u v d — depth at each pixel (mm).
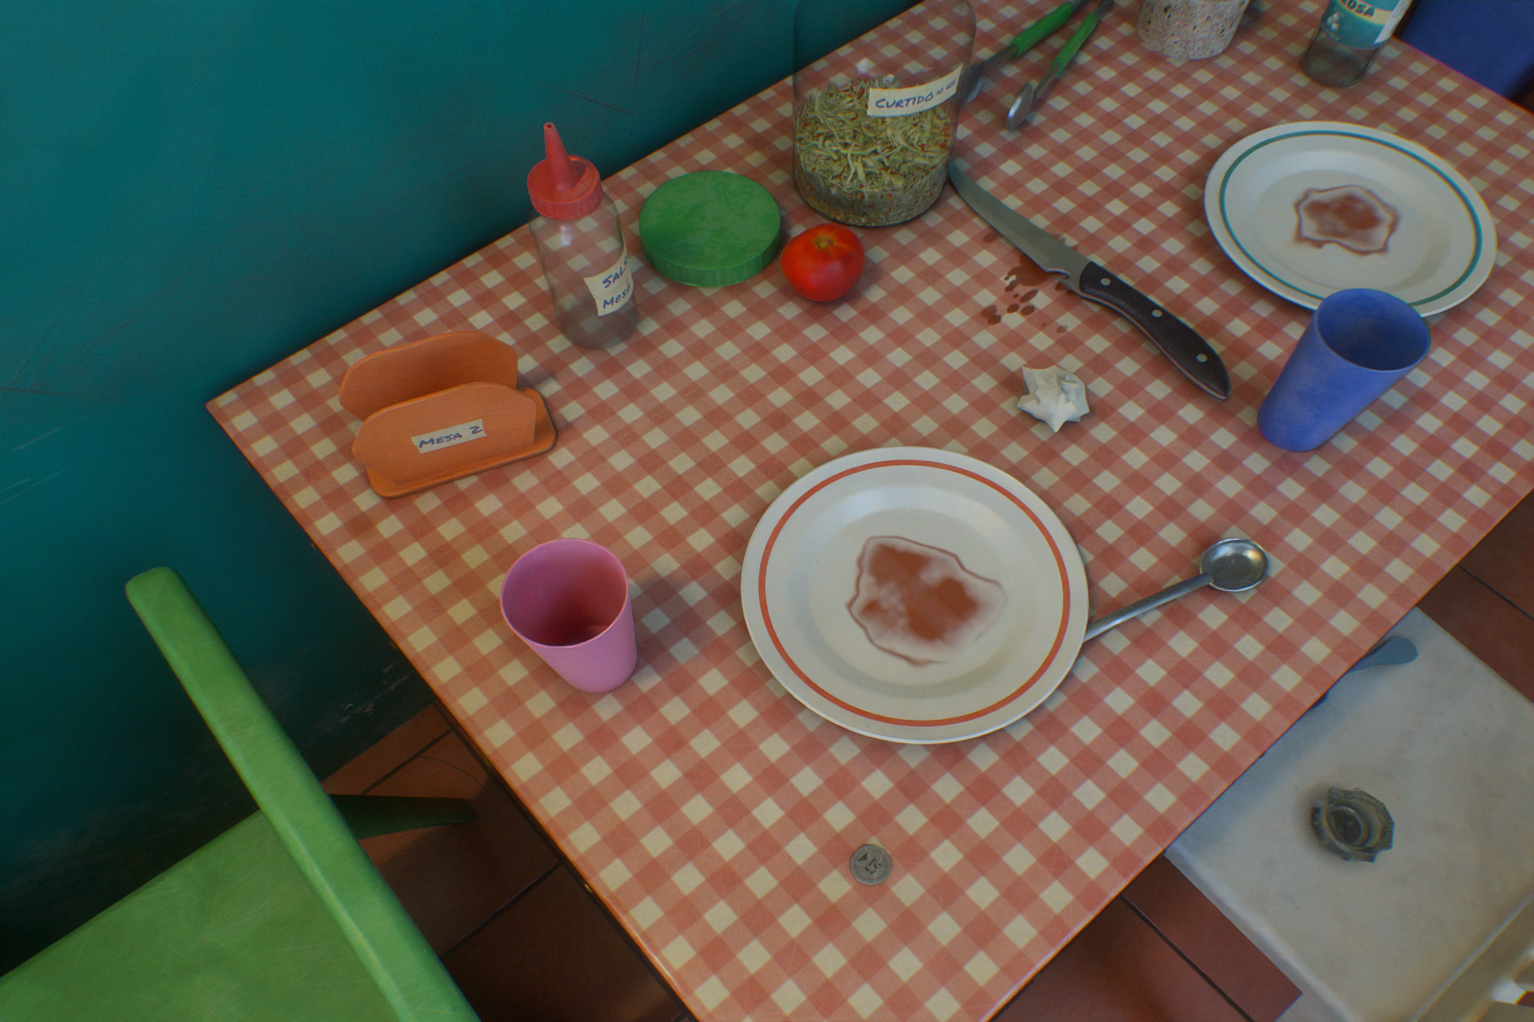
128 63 602
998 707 663
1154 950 1306
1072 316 833
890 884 631
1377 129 903
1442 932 916
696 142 924
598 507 752
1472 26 1821
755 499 755
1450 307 813
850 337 823
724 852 639
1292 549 736
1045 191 896
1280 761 986
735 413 790
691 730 675
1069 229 876
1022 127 932
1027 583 712
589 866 636
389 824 1116
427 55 726
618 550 736
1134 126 933
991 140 925
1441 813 964
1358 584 723
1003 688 671
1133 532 742
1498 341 821
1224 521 746
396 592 721
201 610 646
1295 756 988
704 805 653
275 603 1057
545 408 784
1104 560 732
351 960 906
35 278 656
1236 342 820
